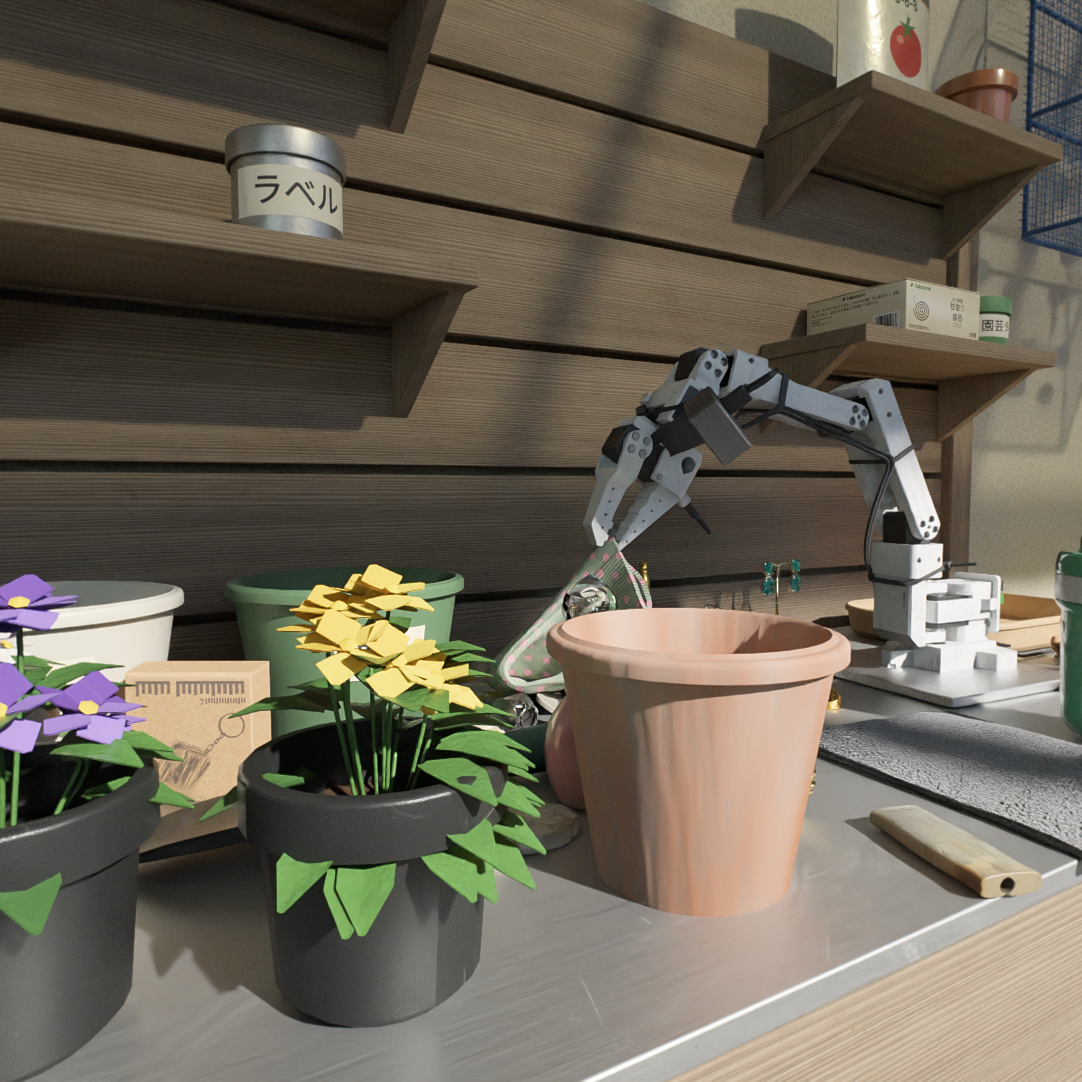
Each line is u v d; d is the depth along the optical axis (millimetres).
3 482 548
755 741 296
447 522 717
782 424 922
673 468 603
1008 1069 347
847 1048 290
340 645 249
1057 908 353
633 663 292
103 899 235
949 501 1071
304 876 225
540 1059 234
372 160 665
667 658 291
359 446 673
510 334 739
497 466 741
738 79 861
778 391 620
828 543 973
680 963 281
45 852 213
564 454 775
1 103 536
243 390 624
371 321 672
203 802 397
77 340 566
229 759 427
